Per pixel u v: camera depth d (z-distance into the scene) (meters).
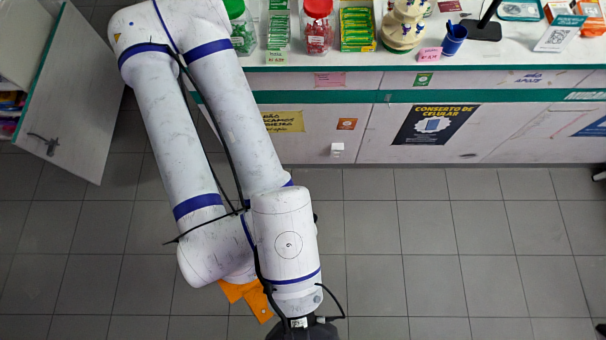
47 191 2.140
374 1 1.254
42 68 1.630
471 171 2.136
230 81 0.812
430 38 1.183
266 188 0.874
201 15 0.765
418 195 2.084
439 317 1.824
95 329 1.834
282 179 0.899
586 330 1.787
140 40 0.723
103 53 2.106
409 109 1.453
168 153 0.654
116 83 2.245
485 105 1.420
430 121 1.551
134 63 0.711
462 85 1.284
